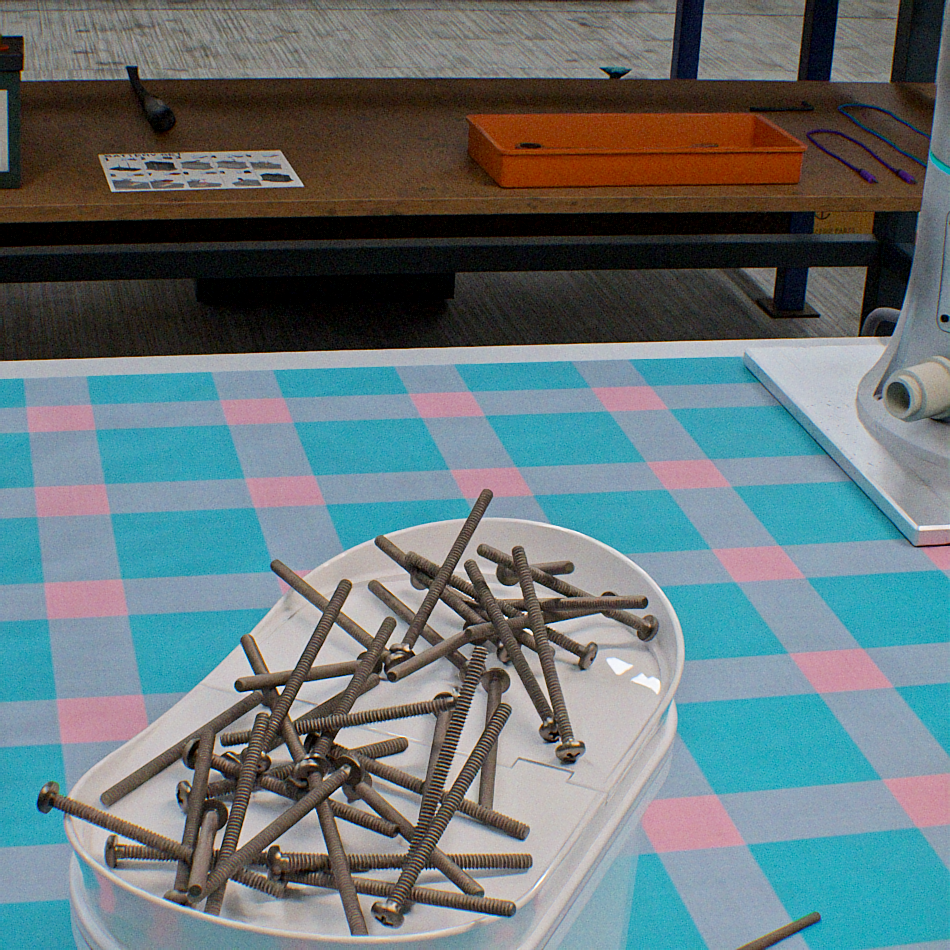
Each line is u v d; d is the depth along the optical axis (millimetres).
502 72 4806
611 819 453
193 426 924
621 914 609
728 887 624
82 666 724
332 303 3281
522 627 490
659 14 5547
